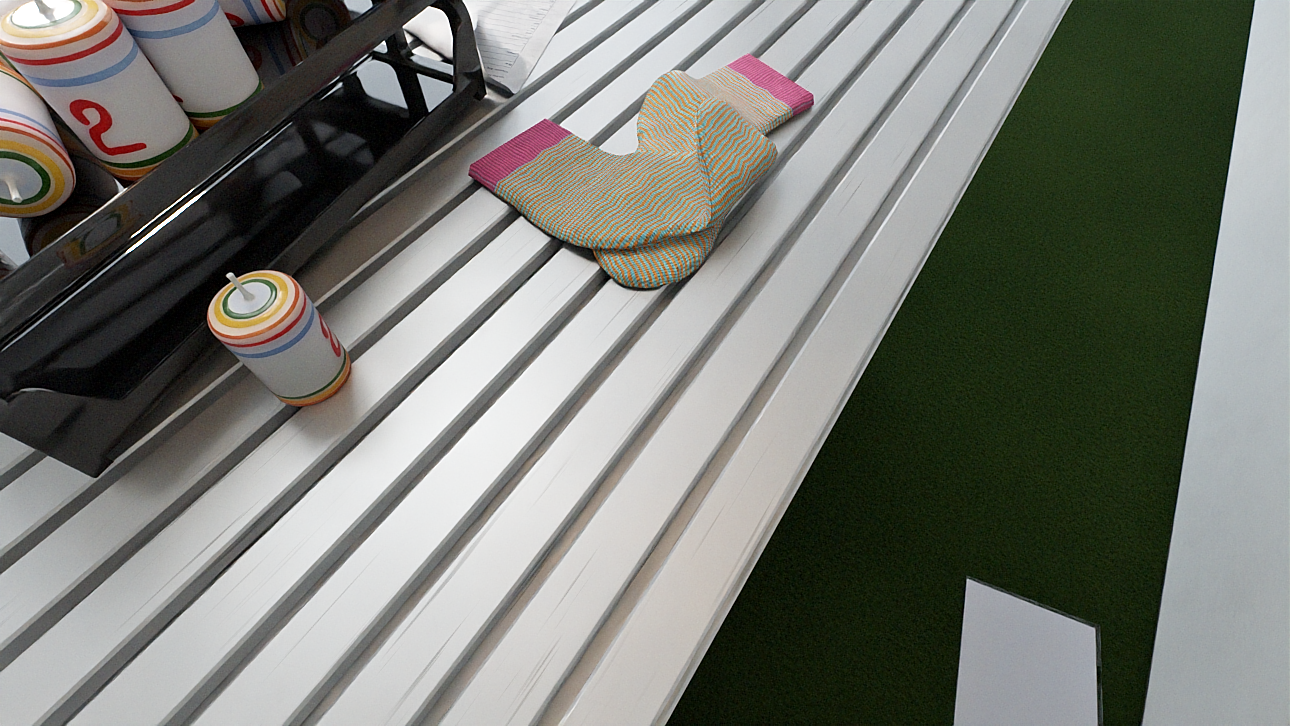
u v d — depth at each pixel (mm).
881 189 383
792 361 324
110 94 222
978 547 1023
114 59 218
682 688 238
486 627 239
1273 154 1405
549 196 361
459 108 402
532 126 398
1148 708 886
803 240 357
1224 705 773
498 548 254
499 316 321
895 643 937
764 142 365
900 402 1176
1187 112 1724
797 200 376
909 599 974
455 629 236
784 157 417
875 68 458
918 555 1013
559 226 346
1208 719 784
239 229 334
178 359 279
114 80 221
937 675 914
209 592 242
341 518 259
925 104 434
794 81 467
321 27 319
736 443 296
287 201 347
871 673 914
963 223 1455
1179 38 1945
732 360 309
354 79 414
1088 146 1628
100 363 284
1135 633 953
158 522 262
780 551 1012
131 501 262
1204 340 1263
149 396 273
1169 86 1794
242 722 218
